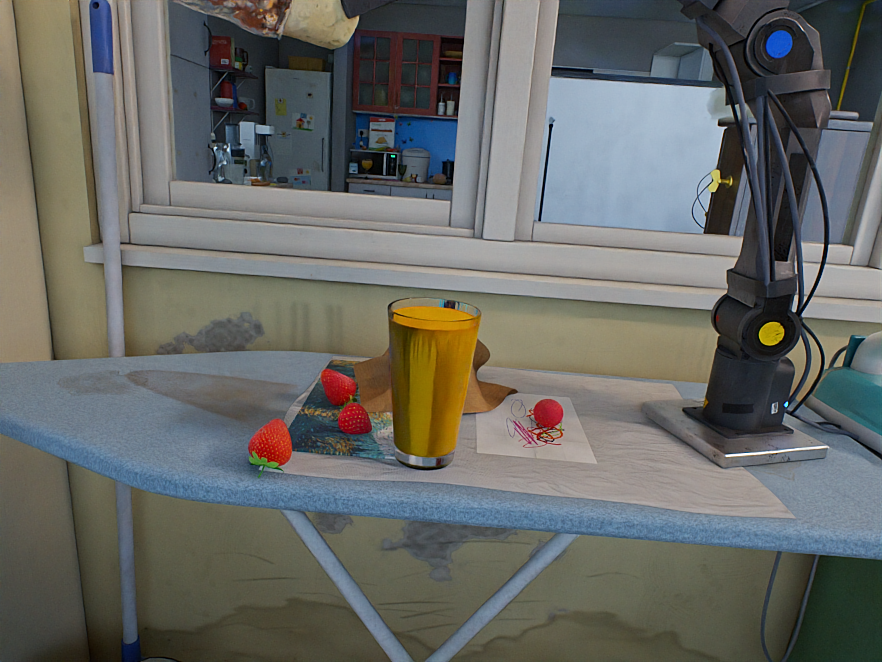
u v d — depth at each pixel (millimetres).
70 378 735
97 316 970
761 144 566
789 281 610
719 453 626
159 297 956
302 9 447
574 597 1086
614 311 932
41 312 949
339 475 558
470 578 1084
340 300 945
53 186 913
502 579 1081
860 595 923
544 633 1112
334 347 968
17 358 903
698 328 934
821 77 563
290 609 1120
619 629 1102
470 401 707
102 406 666
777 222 613
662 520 533
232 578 1105
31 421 622
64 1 838
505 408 737
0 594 905
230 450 591
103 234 885
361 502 538
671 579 1067
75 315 971
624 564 1062
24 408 648
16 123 863
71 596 1090
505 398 768
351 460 587
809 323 925
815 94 570
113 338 920
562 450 639
